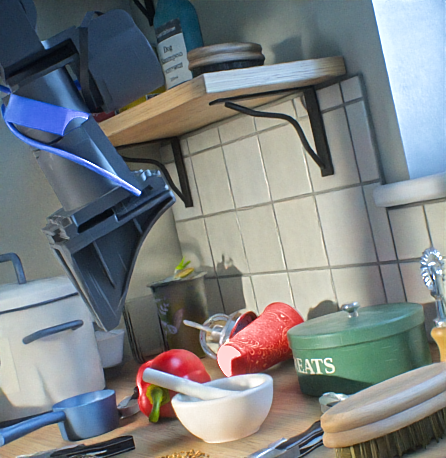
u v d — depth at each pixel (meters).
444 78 1.167
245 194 1.422
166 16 1.290
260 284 1.437
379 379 0.954
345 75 1.186
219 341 1.205
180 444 0.913
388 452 0.714
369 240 1.198
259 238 1.413
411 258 1.139
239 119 1.394
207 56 1.152
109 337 1.392
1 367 1.177
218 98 1.142
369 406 0.706
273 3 1.282
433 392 0.738
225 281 1.525
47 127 0.728
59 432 1.097
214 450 0.863
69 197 0.747
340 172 1.220
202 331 1.297
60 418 1.023
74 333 1.221
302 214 1.309
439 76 1.163
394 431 0.716
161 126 1.335
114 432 1.032
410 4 1.149
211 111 1.279
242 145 1.402
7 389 1.177
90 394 1.093
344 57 1.181
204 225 1.546
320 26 1.208
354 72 1.170
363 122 1.162
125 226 0.764
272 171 1.349
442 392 0.750
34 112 0.725
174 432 0.969
